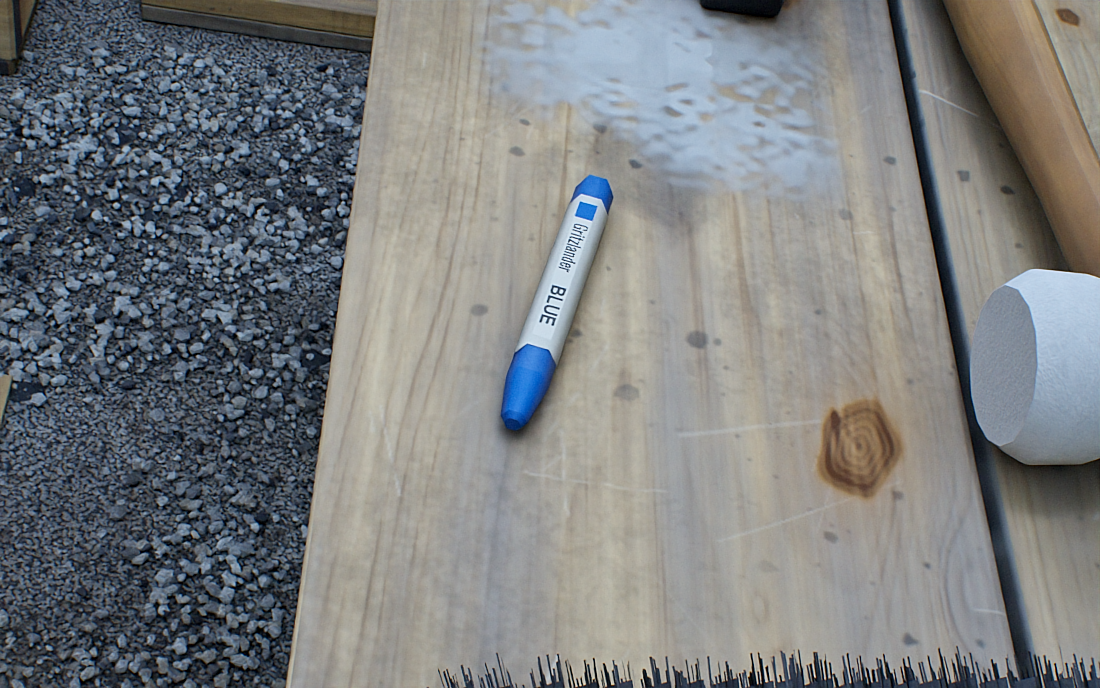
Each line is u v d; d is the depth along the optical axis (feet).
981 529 1.832
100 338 5.328
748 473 1.832
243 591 4.840
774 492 1.820
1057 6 2.509
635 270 2.011
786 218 2.114
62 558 4.822
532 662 1.634
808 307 2.015
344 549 1.686
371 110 2.127
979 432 1.947
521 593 1.684
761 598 1.726
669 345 1.939
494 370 1.872
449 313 1.918
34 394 5.150
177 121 6.049
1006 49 2.217
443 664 1.617
